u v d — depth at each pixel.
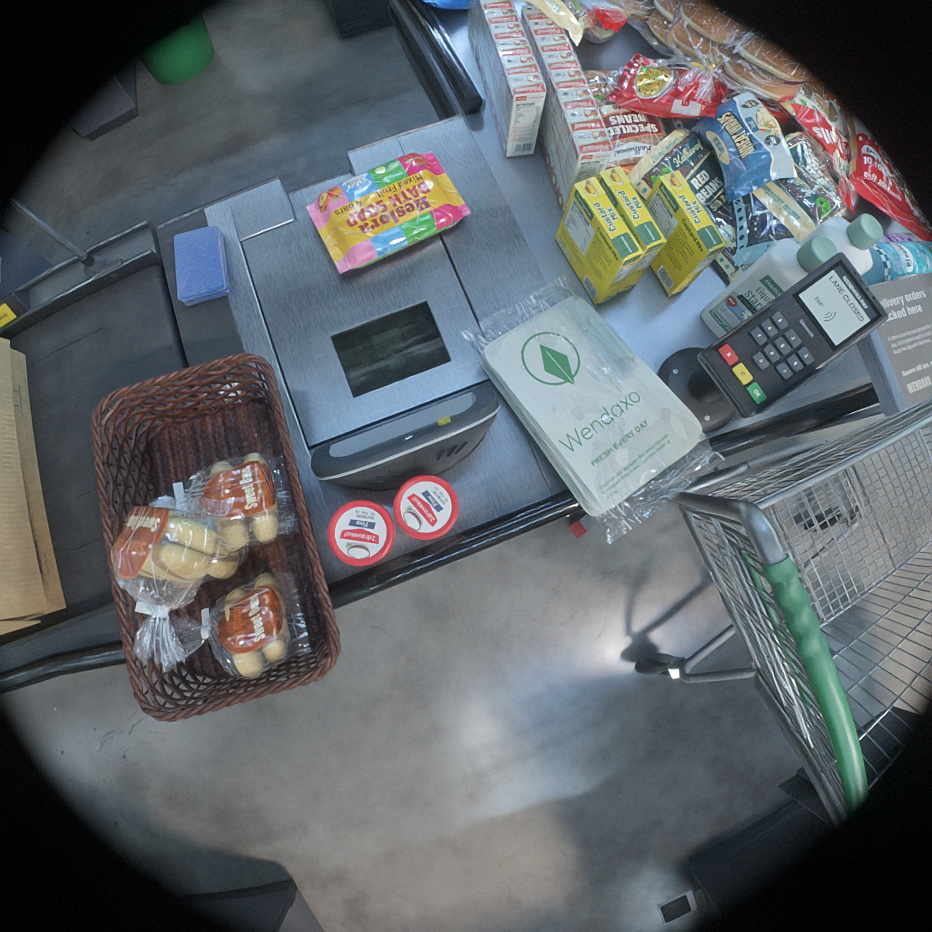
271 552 0.555
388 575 0.556
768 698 0.889
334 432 0.605
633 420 0.556
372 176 0.616
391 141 0.666
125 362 0.614
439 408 0.596
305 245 0.641
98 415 0.498
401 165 0.619
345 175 0.701
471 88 0.654
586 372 0.566
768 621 0.704
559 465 0.559
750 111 0.550
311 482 0.596
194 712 0.429
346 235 0.601
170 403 0.607
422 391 0.614
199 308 0.627
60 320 0.623
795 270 0.465
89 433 0.600
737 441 0.584
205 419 0.587
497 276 0.637
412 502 0.494
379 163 0.661
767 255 0.482
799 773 1.098
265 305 0.628
